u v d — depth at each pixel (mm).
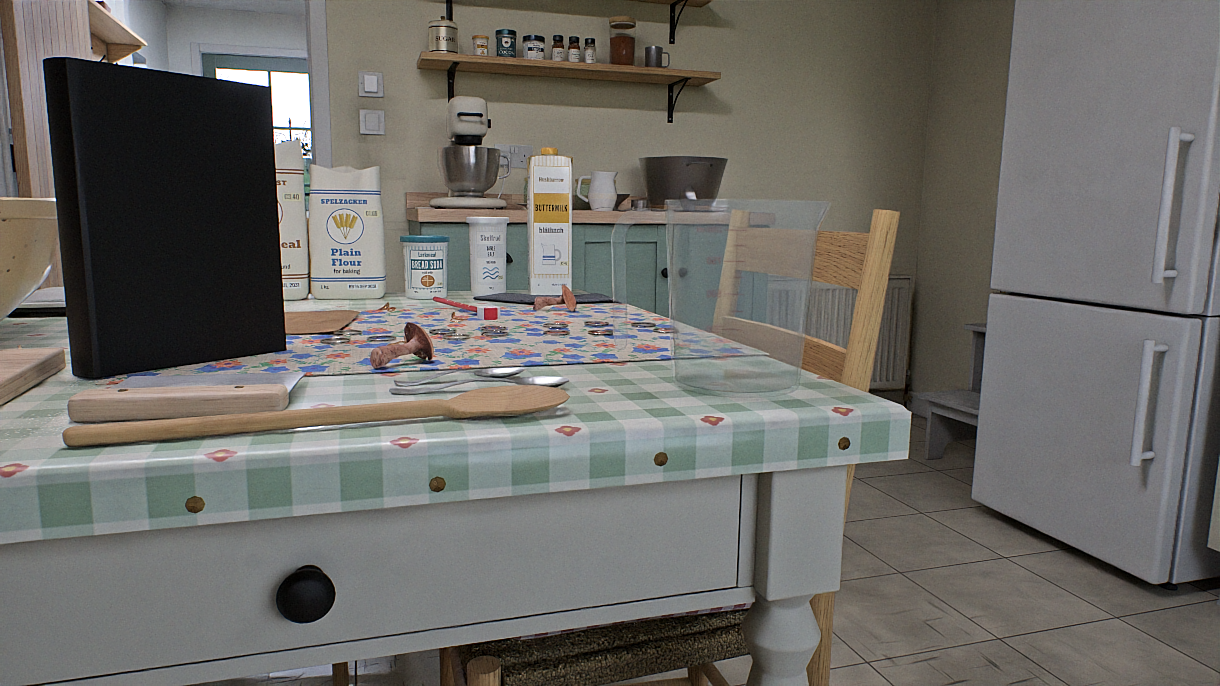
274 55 6278
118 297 631
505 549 550
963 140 3319
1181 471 1848
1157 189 1838
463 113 2442
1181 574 1902
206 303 688
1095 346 2007
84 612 477
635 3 3061
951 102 3378
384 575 528
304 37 6336
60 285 2959
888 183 3515
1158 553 1871
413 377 653
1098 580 1997
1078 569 2058
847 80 3379
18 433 479
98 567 475
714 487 592
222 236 694
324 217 1181
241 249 709
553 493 554
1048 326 2142
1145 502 1893
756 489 605
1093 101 1988
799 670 629
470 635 554
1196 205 1754
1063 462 2111
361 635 529
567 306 1069
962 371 3371
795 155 3361
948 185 3412
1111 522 1981
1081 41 2015
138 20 5254
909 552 2149
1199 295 1779
